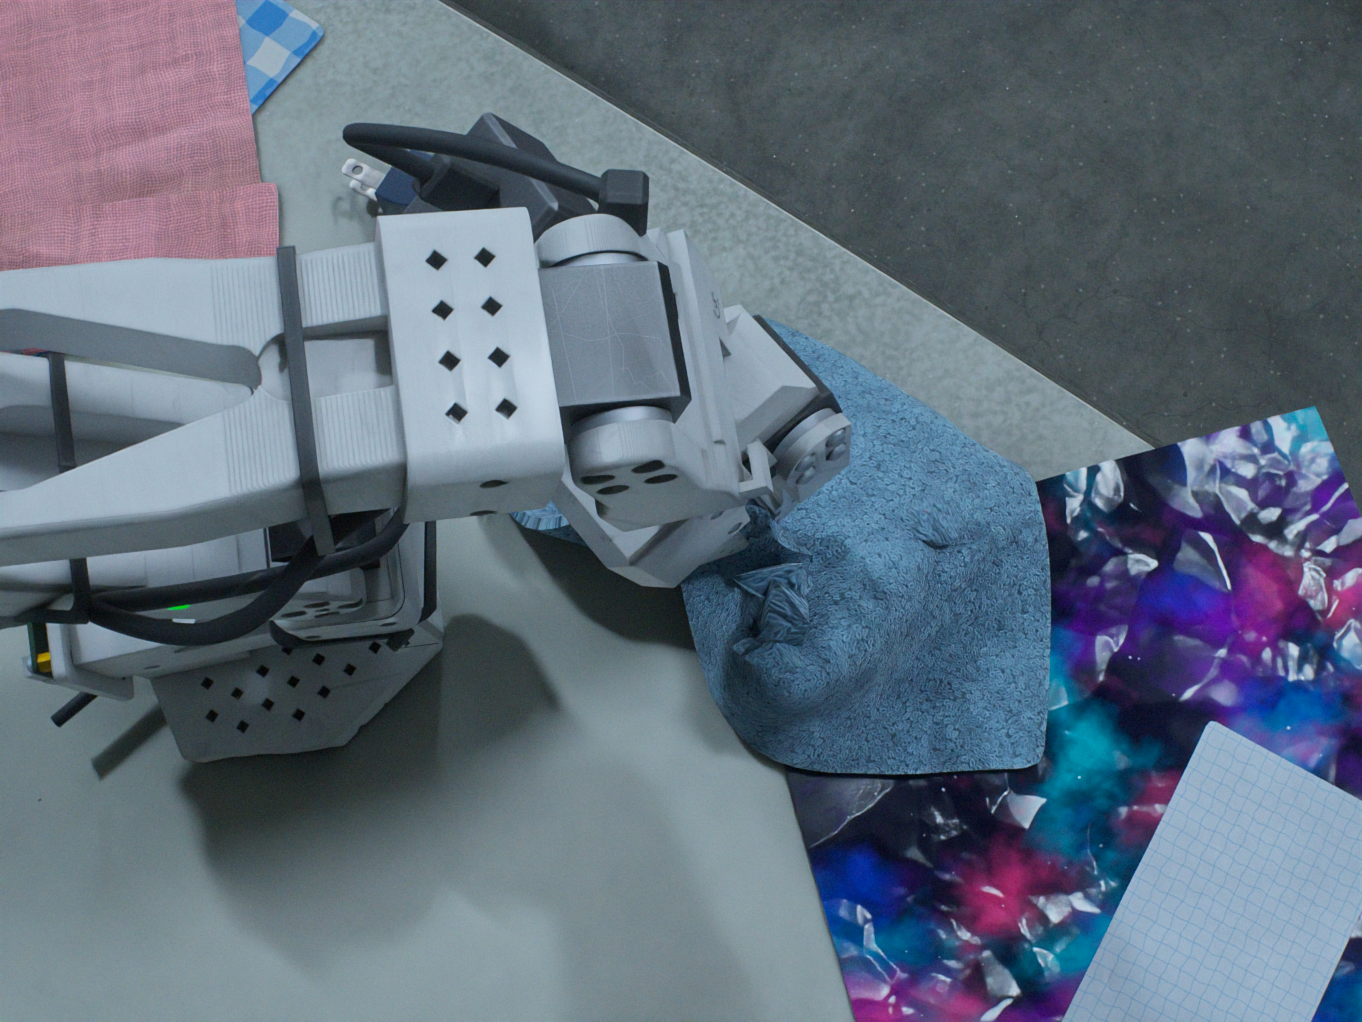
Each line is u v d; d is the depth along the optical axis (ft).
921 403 1.567
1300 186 4.889
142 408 1.042
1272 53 5.005
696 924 1.514
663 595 1.590
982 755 1.532
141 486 0.837
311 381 0.882
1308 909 1.506
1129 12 5.038
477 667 1.574
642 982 1.500
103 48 1.733
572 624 1.584
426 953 1.507
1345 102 4.963
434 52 1.738
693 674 1.571
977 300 4.794
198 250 1.671
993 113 4.947
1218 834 1.524
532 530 1.607
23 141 1.706
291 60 1.732
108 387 1.024
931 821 1.531
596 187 0.950
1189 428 4.696
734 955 1.506
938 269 4.819
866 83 4.972
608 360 0.905
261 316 0.875
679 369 0.918
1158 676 1.563
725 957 1.506
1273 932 1.501
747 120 4.941
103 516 0.828
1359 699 1.557
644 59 4.995
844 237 4.844
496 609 1.588
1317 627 1.575
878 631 1.451
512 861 1.528
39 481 1.022
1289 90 4.972
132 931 1.511
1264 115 4.949
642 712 1.563
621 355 0.908
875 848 1.525
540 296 0.889
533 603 1.589
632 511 1.017
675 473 0.936
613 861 1.528
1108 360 4.748
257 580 1.054
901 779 1.541
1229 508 1.605
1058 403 1.637
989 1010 1.488
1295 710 1.555
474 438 0.856
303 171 1.704
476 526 1.608
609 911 1.517
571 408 0.897
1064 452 1.625
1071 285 4.806
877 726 1.533
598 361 0.903
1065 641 1.567
